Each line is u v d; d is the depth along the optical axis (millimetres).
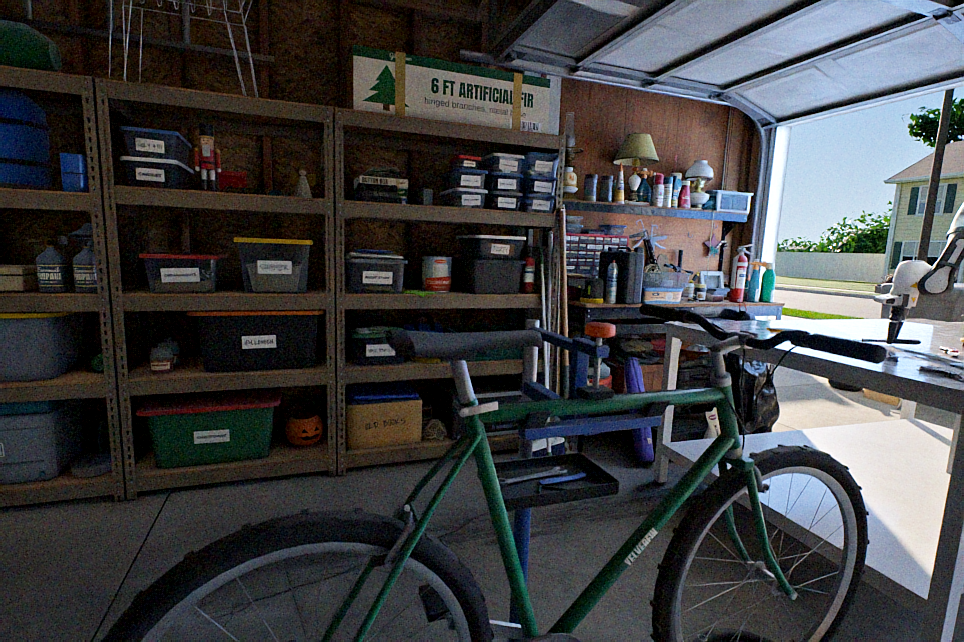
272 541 747
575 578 1821
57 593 1653
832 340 820
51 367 2136
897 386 1487
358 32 2796
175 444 2320
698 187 3459
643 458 2775
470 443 835
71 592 1660
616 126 3342
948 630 1391
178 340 2725
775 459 1101
